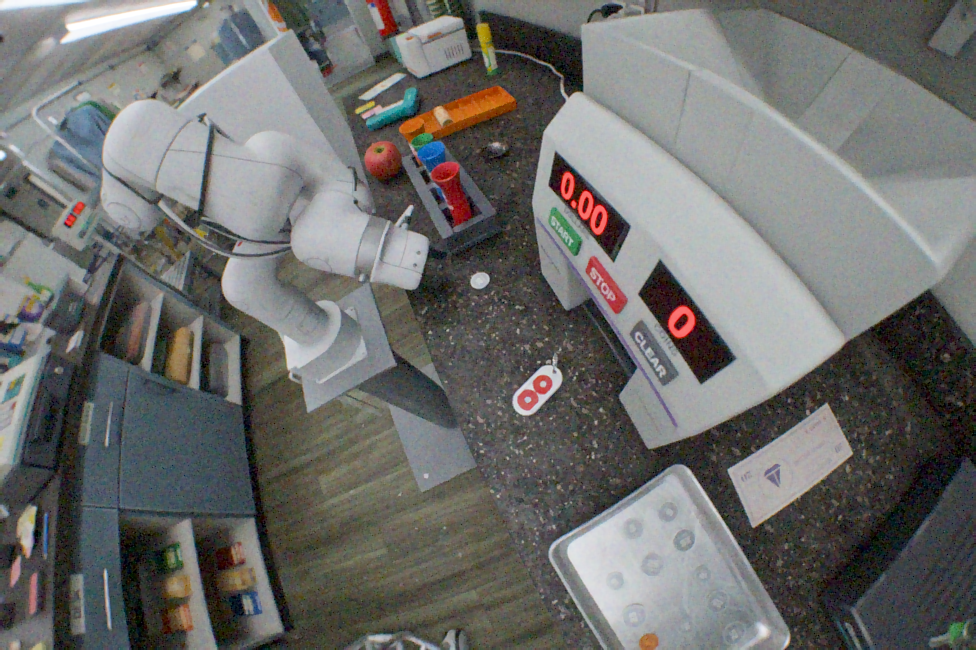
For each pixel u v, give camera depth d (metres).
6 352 0.984
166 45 3.763
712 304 0.145
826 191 0.088
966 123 0.078
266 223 0.270
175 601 0.688
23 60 0.928
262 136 0.257
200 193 0.215
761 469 0.257
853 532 0.199
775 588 0.204
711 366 0.154
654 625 0.218
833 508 0.217
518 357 0.364
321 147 1.438
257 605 0.919
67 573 0.349
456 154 0.554
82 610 0.343
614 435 0.308
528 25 0.633
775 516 0.234
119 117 0.148
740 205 0.137
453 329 0.396
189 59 4.279
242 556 1.028
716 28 0.165
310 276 1.807
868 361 0.263
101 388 0.689
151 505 0.700
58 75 1.615
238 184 0.236
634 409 0.280
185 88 4.401
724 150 0.129
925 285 0.061
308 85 1.231
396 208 0.519
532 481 0.305
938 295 0.188
